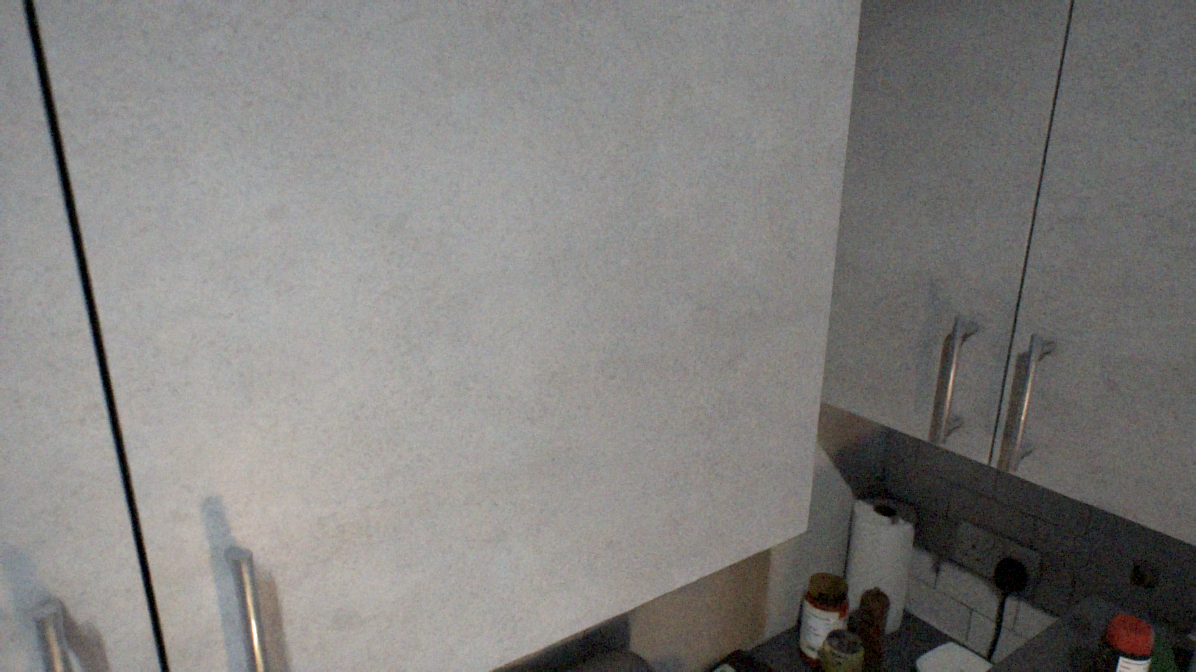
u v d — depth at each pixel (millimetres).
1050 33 836
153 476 443
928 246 999
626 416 639
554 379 587
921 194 995
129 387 425
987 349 957
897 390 1076
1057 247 868
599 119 550
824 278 737
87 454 422
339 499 512
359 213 471
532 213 539
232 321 446
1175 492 812
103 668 455
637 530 682
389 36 454
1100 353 850
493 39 490
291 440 484
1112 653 818
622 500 661
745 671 1327
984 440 981
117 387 421
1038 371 909
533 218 540
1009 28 871
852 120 1061
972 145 929
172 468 448
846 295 1120
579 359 596
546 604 643
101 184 393
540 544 622
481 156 506
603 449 634
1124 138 796
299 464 491
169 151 406
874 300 1082
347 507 517
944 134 955
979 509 1354
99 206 395
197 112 409
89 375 412
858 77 1042
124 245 406
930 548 1451
